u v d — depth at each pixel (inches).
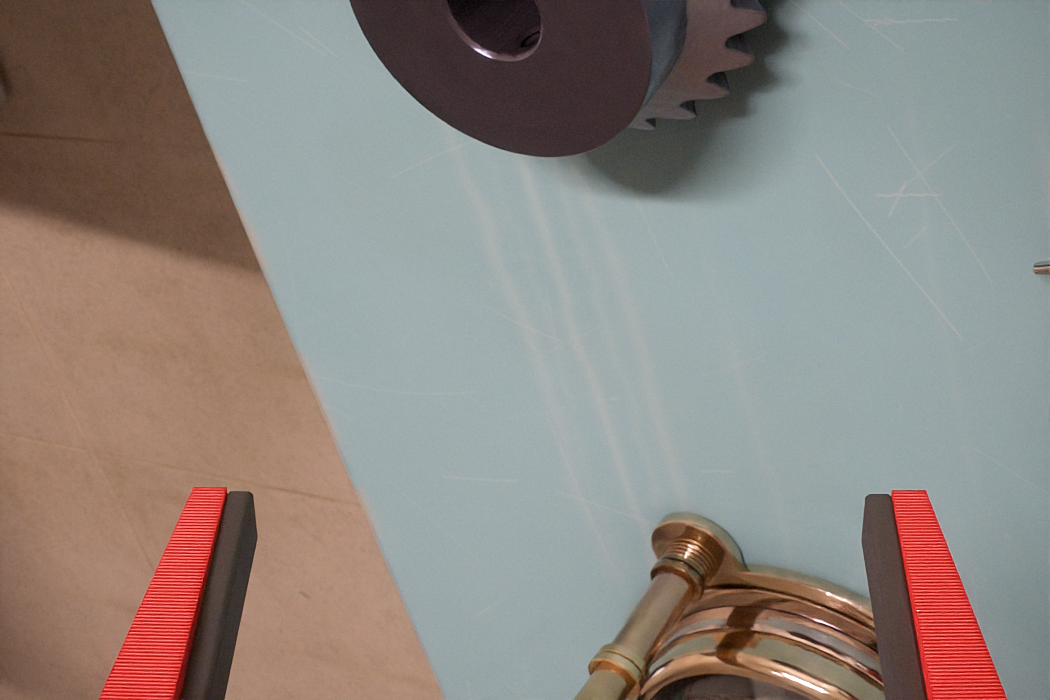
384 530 14.26
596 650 13.93
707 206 10.88
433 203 11.91
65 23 71.13
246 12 11.66
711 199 10.84
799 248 10.75
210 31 11.91
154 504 88.53
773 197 10.61
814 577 12.32
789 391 11.45
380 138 11.78
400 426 13.41
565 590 13.67
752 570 12.48
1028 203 9.83
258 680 93.88
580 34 9.25
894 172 10.12
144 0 68.35
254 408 80.18
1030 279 10.11
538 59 9.47
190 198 73.86
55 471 91.04
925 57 9.59
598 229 11.39
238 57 11.93
